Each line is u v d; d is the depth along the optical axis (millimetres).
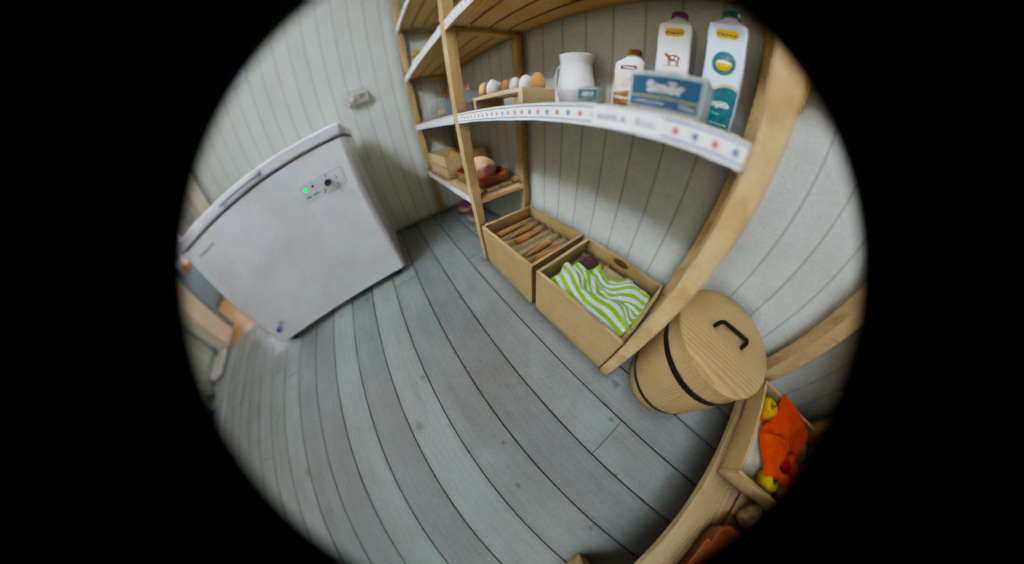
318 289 681
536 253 822
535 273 711
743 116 181
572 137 593
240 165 330
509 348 704
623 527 227
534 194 943
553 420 512
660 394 391
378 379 596
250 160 372
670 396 356
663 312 301
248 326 673
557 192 809
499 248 824
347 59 467
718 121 174
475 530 256
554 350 688
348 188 593
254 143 347
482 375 631
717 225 169
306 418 407
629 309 562
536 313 808
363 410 498
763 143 83
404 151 1069
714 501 127
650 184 470
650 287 612
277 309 531
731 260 353
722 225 164
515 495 345
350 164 549
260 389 405
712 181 320
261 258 407
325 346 673
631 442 424
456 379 620
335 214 604
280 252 473
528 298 837
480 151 995
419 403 548
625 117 195
